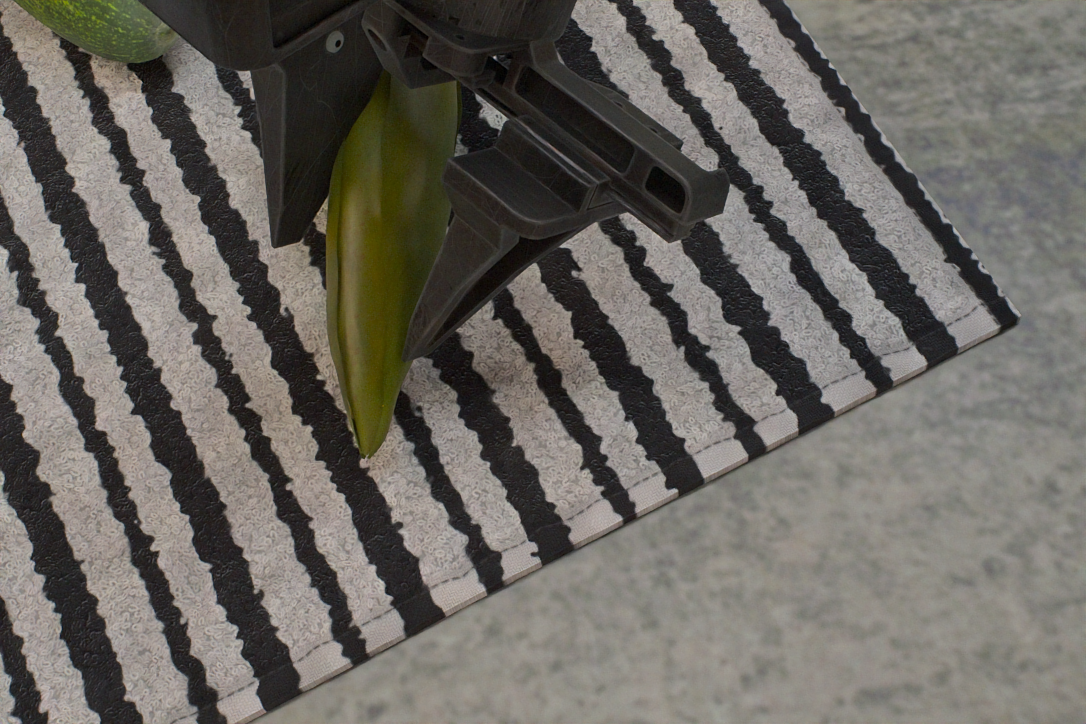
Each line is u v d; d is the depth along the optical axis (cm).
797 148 52.4
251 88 54.9
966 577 46.5
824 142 52.4
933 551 46.9
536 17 42.4
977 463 47.9
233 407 49.9
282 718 46.2
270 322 51.1
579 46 54.7
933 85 53.5
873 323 49.6
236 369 50.5
